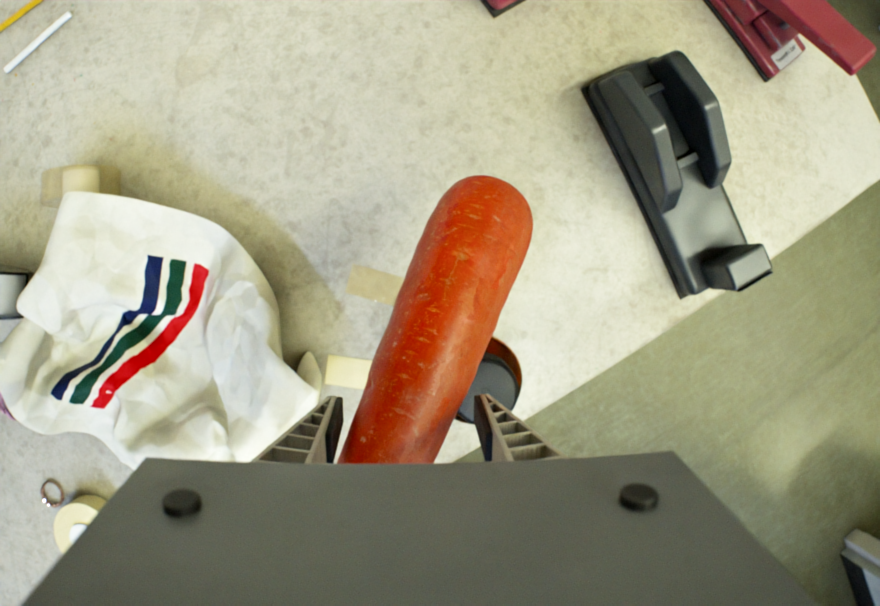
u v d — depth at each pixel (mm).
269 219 372
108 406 353
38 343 316
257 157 370
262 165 370
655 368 1308
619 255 383
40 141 361
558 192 379
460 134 375
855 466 1348
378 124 373
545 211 379
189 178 368
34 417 327
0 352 299
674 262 369
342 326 377
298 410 330
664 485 89
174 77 365
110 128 364
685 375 1312
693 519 78
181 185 368
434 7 371
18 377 308
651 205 364
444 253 198
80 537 69
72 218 301
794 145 385
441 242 201
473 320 191
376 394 182
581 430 1306
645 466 96
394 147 374
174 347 368
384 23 370
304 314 376
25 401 328
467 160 376
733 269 327
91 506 355
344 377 378
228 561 69
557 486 90
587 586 65
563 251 381
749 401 1323
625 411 1309
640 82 357
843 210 1316
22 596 374
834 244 1318
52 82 360
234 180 370
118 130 364
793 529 1346
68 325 328
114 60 362
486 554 73
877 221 1322
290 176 371
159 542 71
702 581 64
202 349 370
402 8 370
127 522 75
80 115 362
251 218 371
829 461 1343
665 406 1313
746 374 1320
